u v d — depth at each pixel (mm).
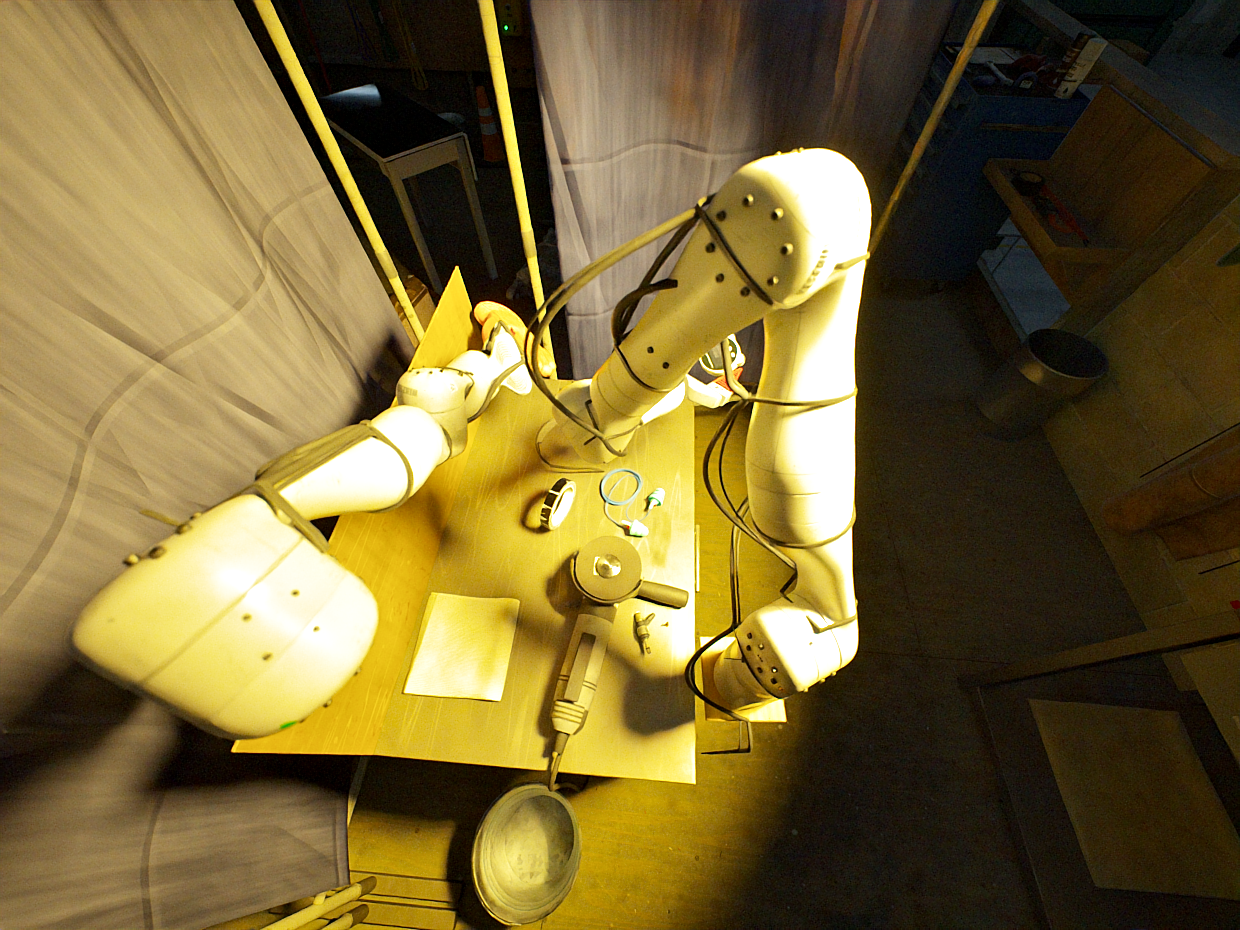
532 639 797
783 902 1265
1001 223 2307
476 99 3391
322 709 578
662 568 869
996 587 1754
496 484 966
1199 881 1221
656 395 445
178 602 194
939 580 1767
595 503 944
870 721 1505
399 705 740
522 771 1423
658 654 786
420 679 754
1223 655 888
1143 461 1722
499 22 3008
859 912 1255
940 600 1725
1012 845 1336
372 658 683
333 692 229
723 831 1348
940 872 1302
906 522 1901
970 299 2665
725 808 1377
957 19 2918
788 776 1422
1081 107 1897
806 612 493
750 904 1262
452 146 2145
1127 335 1811
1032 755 1378
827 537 399
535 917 1066
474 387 568
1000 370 2030
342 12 3131
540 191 3322
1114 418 1839
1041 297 7764
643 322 392
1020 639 1651
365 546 646
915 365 2396
